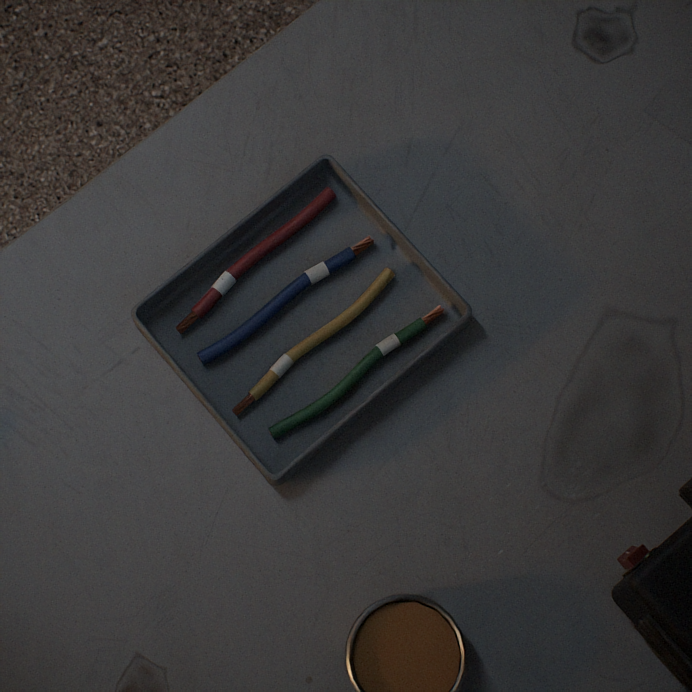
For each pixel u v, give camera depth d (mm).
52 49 1852
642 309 849
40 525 819
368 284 852
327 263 846
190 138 882
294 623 802
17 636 802
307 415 823
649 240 860
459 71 892
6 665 798
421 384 838
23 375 843
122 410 836
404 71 892
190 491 823
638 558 774
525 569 809
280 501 821
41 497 823
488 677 793
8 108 1830
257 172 875
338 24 901
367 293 842
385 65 894
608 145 877
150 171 876
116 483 825
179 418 835
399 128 882
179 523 818
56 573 811
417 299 849
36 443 832
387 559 811
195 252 862
